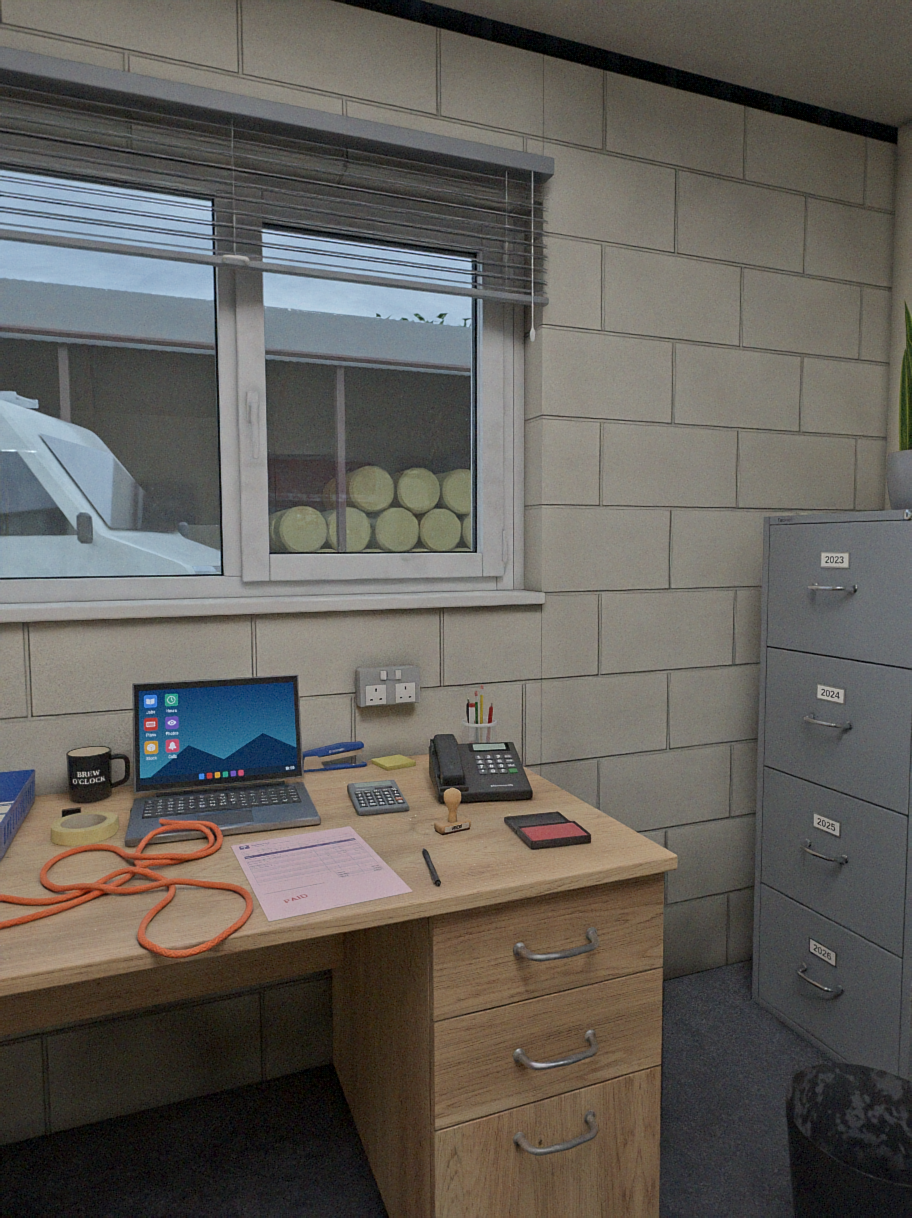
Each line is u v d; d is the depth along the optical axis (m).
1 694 1.573
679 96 2.061
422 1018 1.200
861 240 2.324
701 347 2.139
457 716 1.944
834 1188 1.211
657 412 2.101
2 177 1.480
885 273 2.367
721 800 2.269
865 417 2.376
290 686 1.657
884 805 1.734
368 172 1.780
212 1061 1.777
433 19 2.027
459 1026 1.170
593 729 2.093
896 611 1.691
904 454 1.749
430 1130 1.186
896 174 2.357
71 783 1.545
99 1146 1.627
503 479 2.034
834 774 1.859
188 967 1.576
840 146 2.271
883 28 1.897
